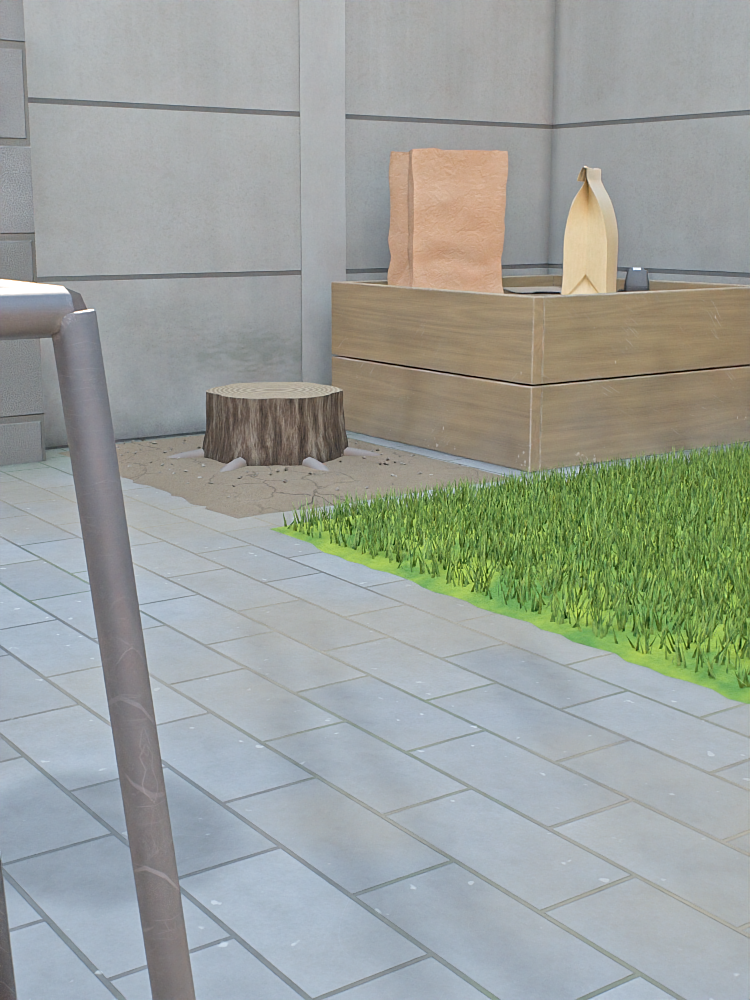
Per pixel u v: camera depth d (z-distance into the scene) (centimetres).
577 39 385.2
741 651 168.6
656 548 204.9
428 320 319.6
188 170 333.0
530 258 401.5
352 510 238.4
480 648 177.0
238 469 284.9
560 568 202.0
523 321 292.6
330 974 101.3
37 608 194.4
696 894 113.3
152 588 204.8
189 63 328.4
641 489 257.2
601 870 117.4
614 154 378.8
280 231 350.9
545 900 112.3
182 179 332.5
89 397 48.7
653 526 223.3
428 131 372.5
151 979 53.2
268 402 287.5
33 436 306.7
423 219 334.0
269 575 212.3
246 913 110.1
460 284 341.1
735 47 341.3
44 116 310.1
